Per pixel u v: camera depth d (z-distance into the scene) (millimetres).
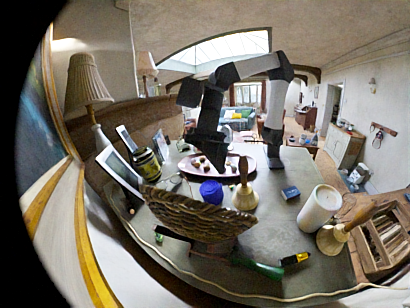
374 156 1053
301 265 121
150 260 148
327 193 169
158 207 76
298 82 5434
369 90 997
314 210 155
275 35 1282
